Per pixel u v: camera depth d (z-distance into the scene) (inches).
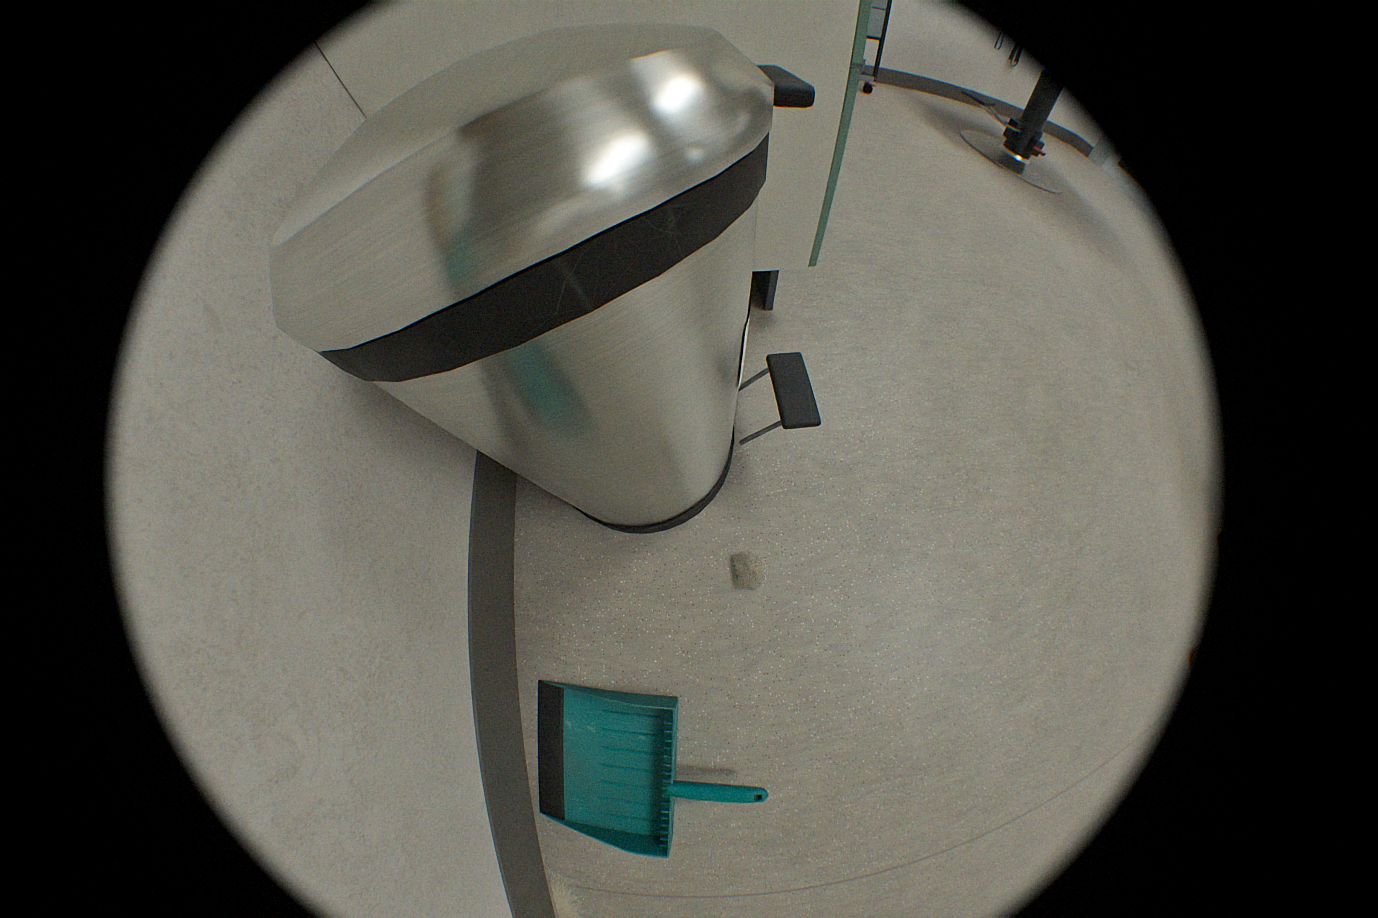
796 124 10.36
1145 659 10.03
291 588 6.55
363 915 3.59
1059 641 13.06
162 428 3.10
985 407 18.69
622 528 18.14
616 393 6.12
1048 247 22.83
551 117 2.18
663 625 17.84
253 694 4.42
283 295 2.79
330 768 5.73
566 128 2.27
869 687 15.12
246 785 3.08
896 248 24.14
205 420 4.28
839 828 12.54
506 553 19.28
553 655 18.01
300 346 7.20
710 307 5.70
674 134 2.60
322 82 4.41
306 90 4.03
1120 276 20.32
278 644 5.66
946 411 19.08
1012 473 17.05
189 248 2.87
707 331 6.25
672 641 17.51
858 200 26.91
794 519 18.60
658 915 11.67
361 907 3.74
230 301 4.52
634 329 4.92
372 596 9.66
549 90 2.05
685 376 6.97
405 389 4.87
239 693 4.04
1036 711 12.06
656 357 5.81
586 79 2.08
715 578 18.25
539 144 2.27
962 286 22.09
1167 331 16.73
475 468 17.43
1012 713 12.53
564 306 3.79
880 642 15.79
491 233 2.56
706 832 13.64
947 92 40.86
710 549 18.76
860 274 23.47
